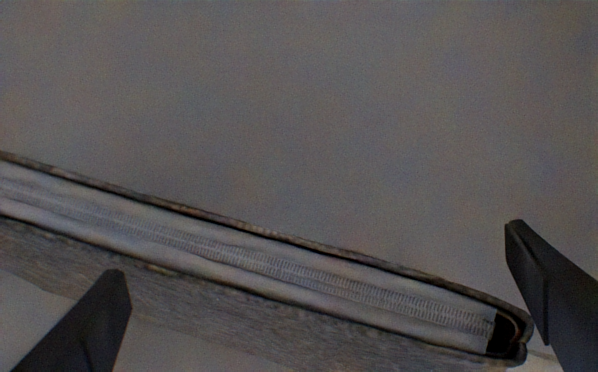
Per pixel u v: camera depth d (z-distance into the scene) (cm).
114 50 38.2
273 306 18.0
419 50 38.4
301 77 38.0
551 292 16.2
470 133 37.4
